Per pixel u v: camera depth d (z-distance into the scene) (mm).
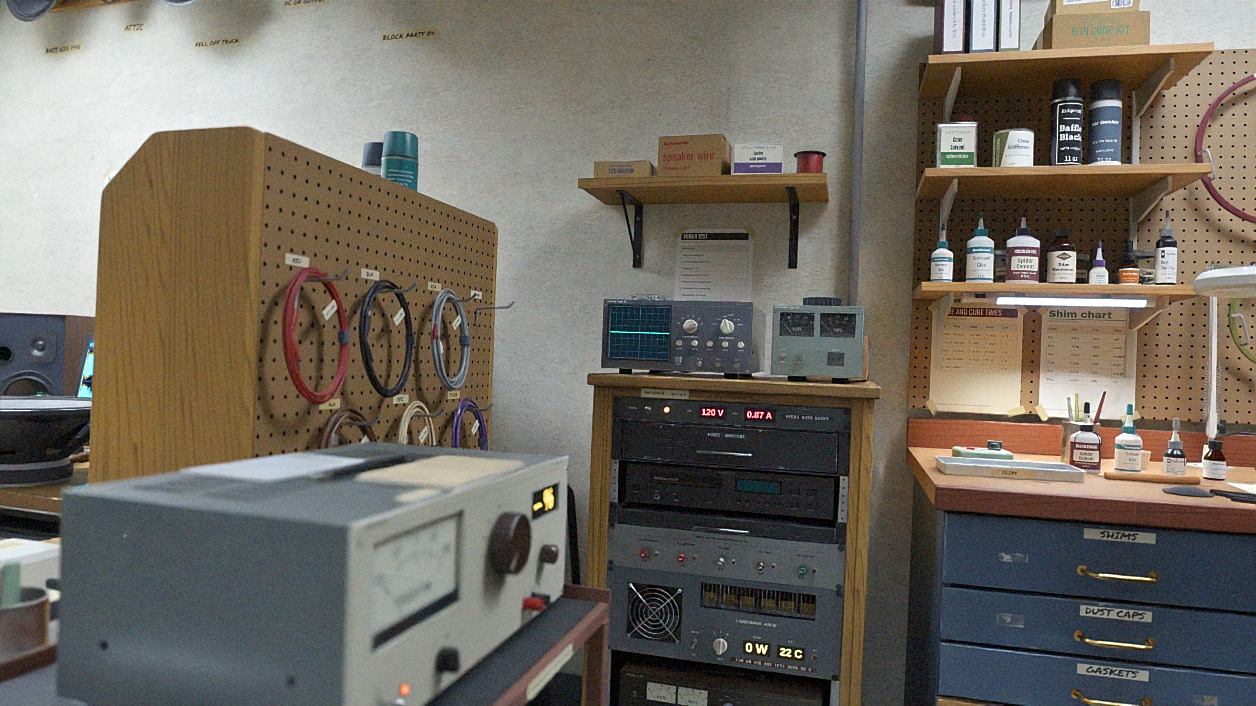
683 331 1639
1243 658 1246
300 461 798
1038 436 1918
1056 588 1324
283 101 2580
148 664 585
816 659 1522
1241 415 1819
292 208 1073
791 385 1525
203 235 1021
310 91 2552
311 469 750
